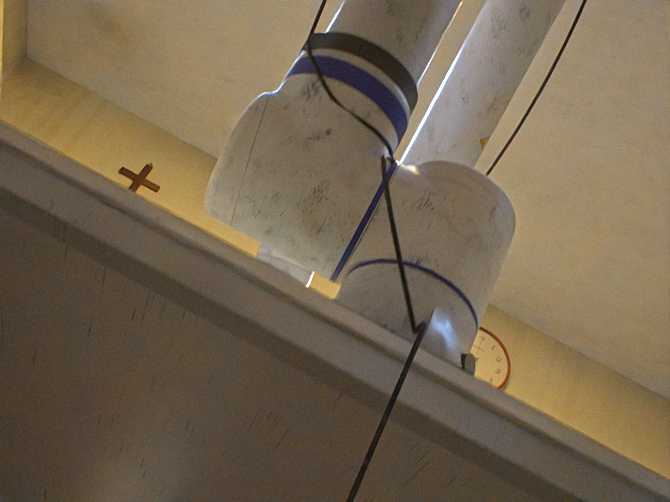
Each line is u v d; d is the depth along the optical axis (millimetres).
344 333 877
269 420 1073
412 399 861
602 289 3287
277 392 1017
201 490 1310
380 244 1006
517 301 3512
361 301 931
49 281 1036
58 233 876
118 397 1190
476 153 1326
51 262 1003
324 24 2910
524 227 3215
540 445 874
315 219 1011
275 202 1012
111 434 1289
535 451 870
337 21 1116
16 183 860
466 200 1037
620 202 2968
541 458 867
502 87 1296
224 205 1035
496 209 1055
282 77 3144
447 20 1152
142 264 858
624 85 2650
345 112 1033
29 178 867
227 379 1040
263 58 3115
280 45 3044
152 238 871
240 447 1157
